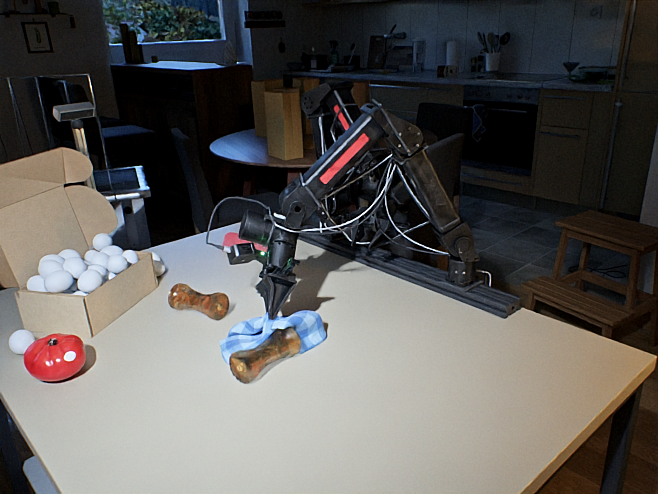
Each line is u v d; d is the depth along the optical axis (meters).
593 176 3.634
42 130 4.246
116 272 1.238
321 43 5.848
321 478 0.775
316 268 1.447
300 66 5.505
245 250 1.064
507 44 4.428
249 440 0.851
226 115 3.816
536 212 4.039
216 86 3.709
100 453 0.837
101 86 4.455
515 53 4.401
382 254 1.440
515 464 0.788
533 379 0.971
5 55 3.967
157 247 1.626
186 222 4.093
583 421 0.867
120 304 1.237
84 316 1.135
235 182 4.003
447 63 4.681
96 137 3.492
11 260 1.161
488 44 4.544
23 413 0.933
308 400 0.937
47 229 1.257
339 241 1.538
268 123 2.479
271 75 5.523
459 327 1.144
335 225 1.247
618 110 3.354
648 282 2.439
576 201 3.764
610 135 3.485
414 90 4.478
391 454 0.813
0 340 1.159
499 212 4.068
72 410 0.935
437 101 4.348
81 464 0.818
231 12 5.332
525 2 4.234
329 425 0.876
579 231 2.277
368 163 1.242
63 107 1.329
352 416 0.895
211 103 3.715
